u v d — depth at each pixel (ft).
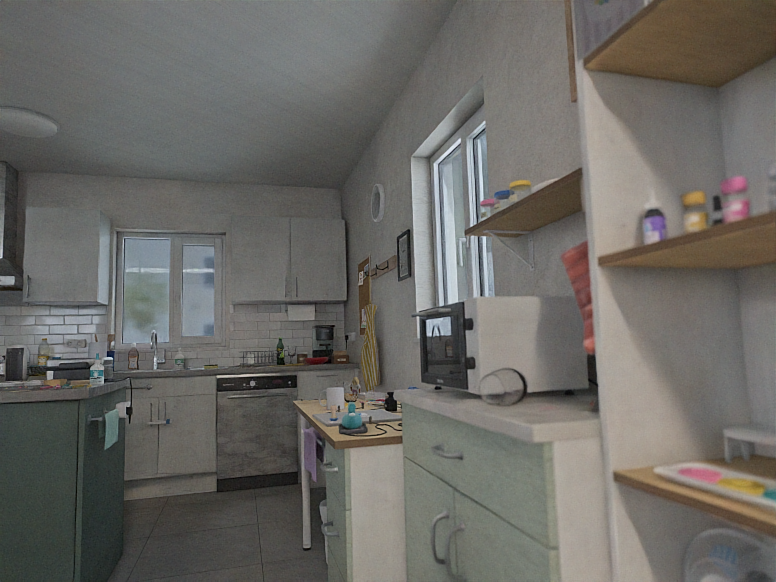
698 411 2.980
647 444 2.858
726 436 2.883
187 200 14.721
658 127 3.122
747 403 3.088
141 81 9.331
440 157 9.091
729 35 2.721
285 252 14.229
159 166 13.588
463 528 3.758
